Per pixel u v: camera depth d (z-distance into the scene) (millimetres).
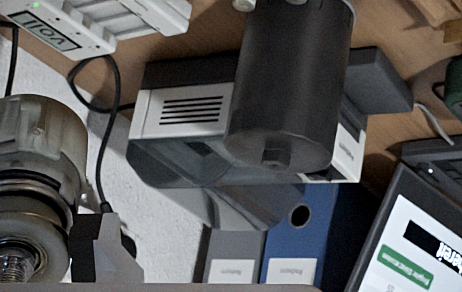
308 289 242
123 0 648
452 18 618
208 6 688
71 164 308
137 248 883
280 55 581
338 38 598
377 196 1010
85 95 894
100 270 276
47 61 839
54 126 310
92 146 898
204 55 767
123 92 875
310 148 578
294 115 567
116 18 691
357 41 697
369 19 664
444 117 799
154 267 970
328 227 917
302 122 567
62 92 868
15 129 303
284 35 586
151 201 971
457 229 942
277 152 588
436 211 907
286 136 566
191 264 1025
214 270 989
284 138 569
